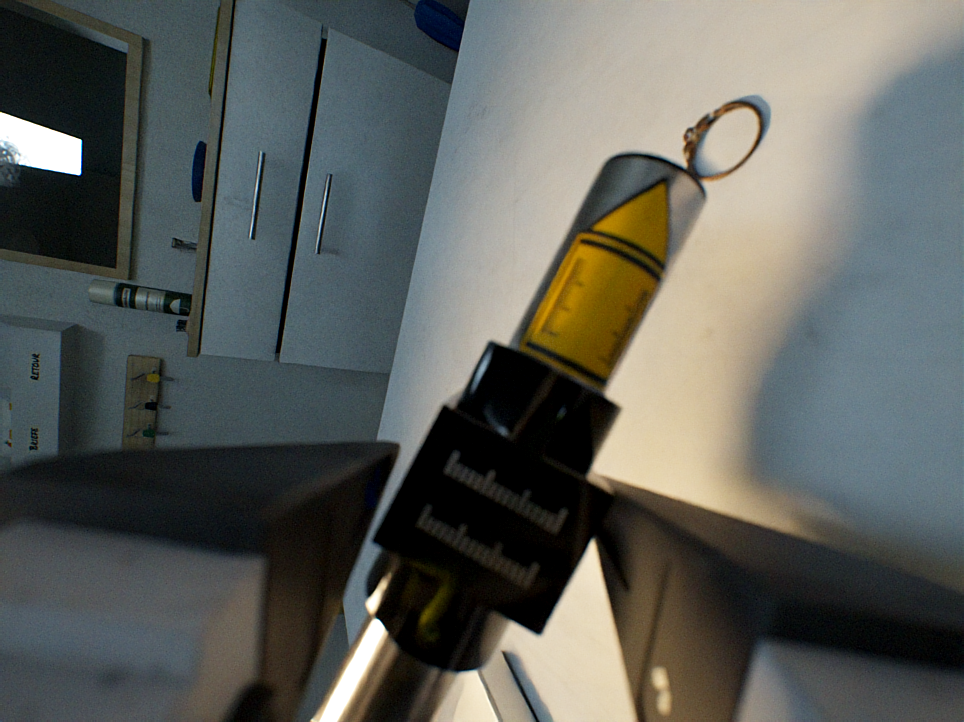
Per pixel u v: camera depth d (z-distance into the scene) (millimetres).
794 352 87
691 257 112
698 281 109
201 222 746
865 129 81
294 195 797
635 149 135
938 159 71
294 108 755
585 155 159
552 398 67
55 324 881
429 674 73
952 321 67
